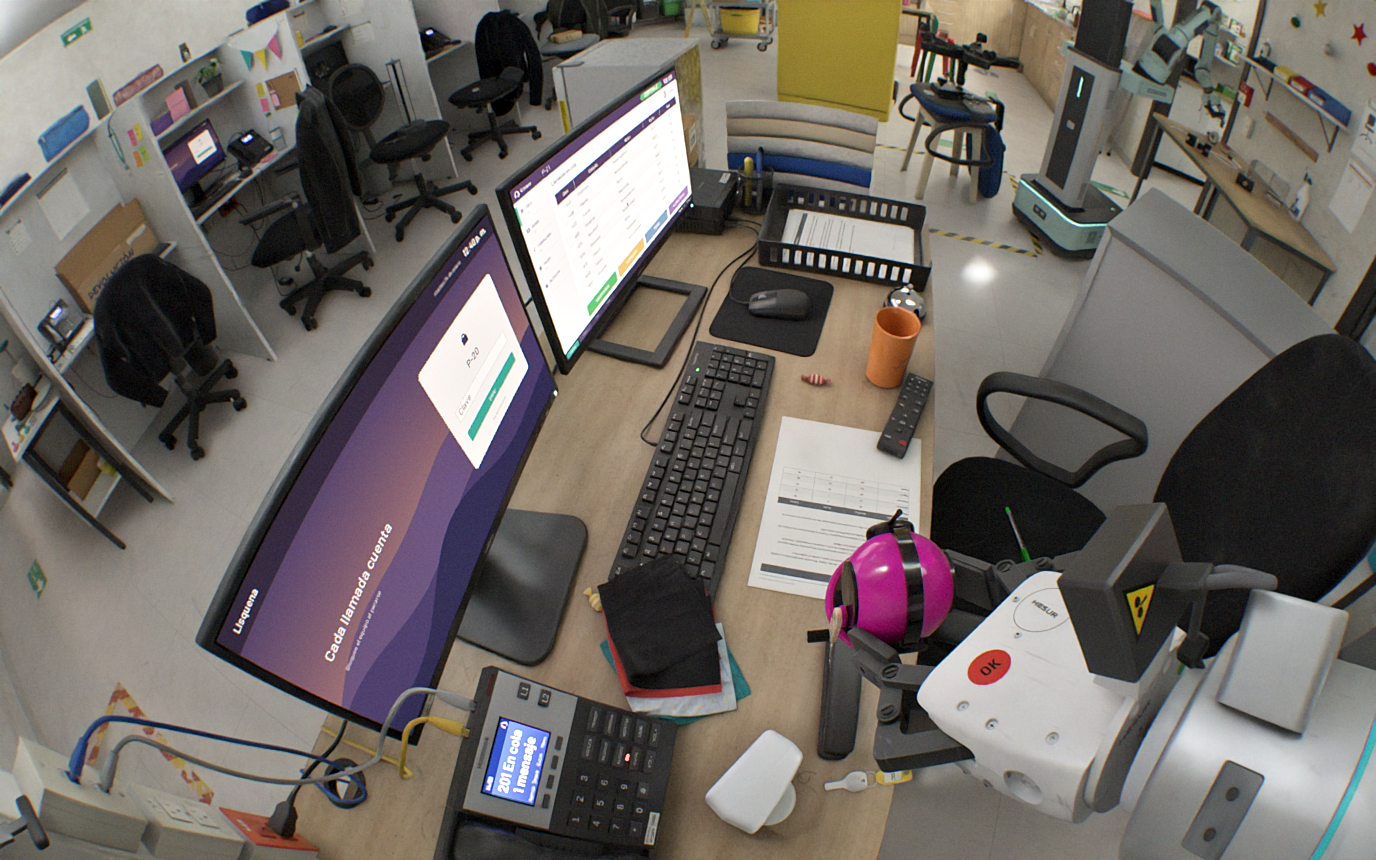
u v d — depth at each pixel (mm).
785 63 3347
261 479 1764
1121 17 1398
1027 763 158
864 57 3087
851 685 547
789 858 477
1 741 617
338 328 2299
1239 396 621
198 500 1710
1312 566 354
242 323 2027
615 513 767
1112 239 964
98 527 1411
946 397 1820
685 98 2059
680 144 953
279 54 1738
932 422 832
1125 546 131
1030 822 965
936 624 278
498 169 3192
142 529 1621
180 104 1642
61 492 1218
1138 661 123
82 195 1328
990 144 2398
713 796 465
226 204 2193
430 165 3144
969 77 4341
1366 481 296
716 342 967
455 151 3511
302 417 1953
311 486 361
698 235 1186
